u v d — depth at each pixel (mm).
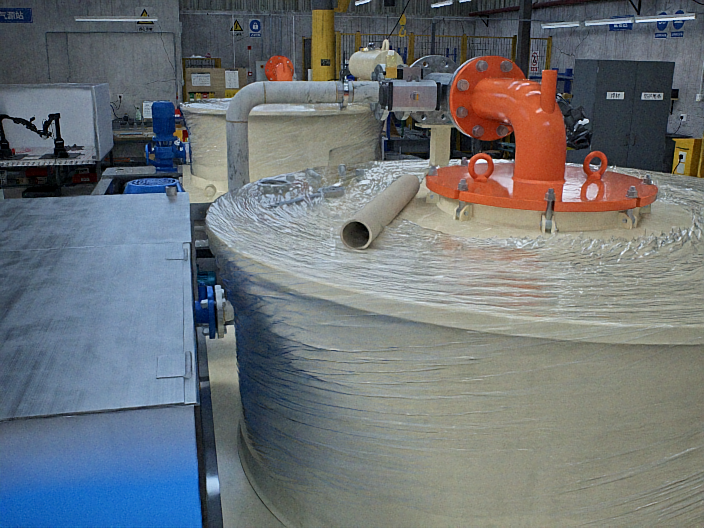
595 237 1343
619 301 987
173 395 721
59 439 693
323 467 1228
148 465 724
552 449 1019
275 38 14802
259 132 4420
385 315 1063
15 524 708
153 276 1108
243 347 1442
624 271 1128
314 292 1072
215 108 4521
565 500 1040
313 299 1153
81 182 8811
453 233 1360
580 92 7153
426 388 1059
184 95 12482
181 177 5297
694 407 990
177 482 737
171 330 892
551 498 1043
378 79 2024
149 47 10966
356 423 1149
